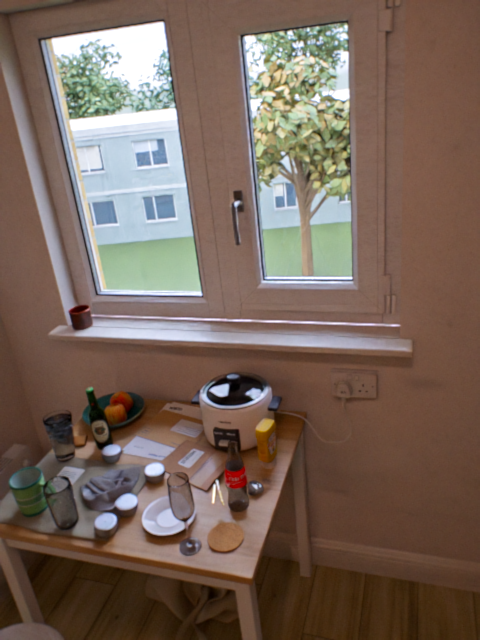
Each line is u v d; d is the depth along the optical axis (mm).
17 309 2102
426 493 1901
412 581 2068
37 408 2303
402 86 1475
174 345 1854
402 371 1732
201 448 1725
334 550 2120
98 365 2100
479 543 1924
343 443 1916
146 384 2069
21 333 2148
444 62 1346
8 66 1725
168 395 2060
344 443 1914
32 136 1840
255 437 1671
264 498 1511
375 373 1737
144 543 1409
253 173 1709
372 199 1605
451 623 1901
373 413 1828
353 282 1745
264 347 1751
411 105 1407
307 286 1789
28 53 1749
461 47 1323
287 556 2211
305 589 2085
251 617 1359
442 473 1847
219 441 1661
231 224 1770
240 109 1611
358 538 2080
